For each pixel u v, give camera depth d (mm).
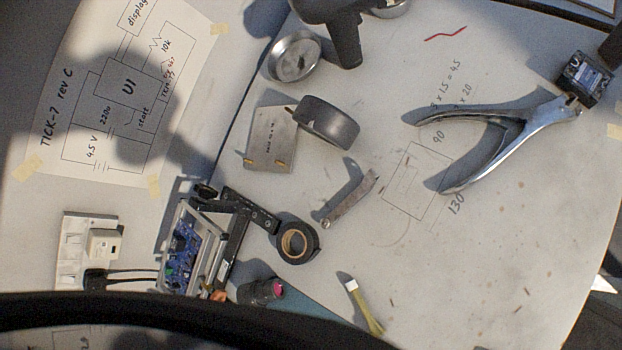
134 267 384
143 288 411
